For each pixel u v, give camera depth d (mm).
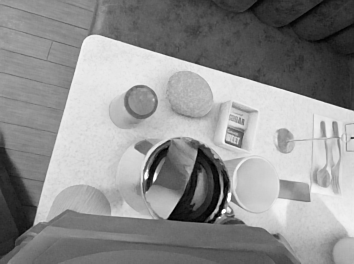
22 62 1233
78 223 109
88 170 512
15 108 1187
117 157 532
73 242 95
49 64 1265
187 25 980
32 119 1198
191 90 549
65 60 1290
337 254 599
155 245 97
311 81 1095
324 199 651
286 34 1108
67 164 503
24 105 1200
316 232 626
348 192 676
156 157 332
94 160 518
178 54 946
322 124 687
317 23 1033
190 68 618
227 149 603
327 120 700
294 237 608
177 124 581
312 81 1097
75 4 1360
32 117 1199
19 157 1154
